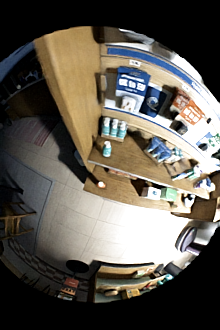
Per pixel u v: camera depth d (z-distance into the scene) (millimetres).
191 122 130
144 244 750
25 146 1551
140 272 354
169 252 507
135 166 425
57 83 97
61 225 974
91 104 265
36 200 1114
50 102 1329
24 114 1847
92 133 402
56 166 1307
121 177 721
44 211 1050
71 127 225
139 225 899
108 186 702
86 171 1246
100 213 1024
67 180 1215
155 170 407
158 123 334
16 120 2198
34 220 985
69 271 585
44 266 573
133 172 415
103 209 1041
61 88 109
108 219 984
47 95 1148
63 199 1119
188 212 466
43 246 803
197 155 297
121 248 783
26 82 1864
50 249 791
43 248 784
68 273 555
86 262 703
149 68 114
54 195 1143
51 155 1389
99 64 162
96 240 873
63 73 87
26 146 1546
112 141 488
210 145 108
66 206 1080
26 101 1295
